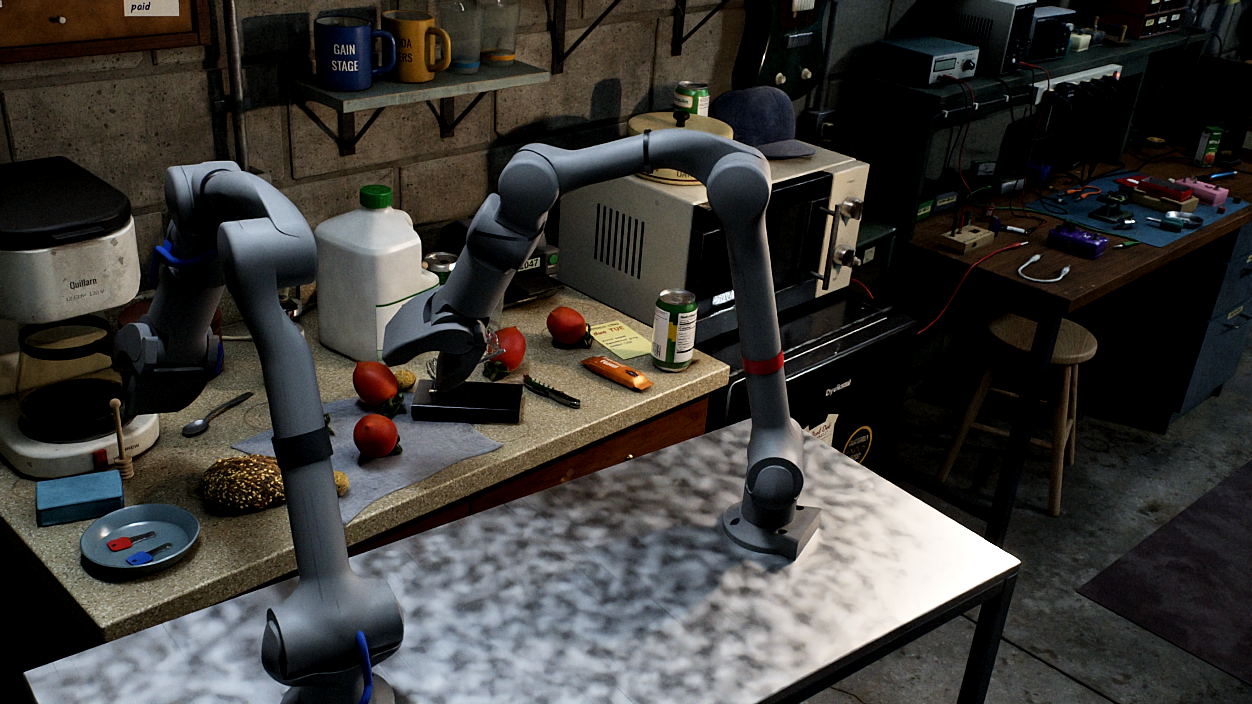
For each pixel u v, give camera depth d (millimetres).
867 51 2915
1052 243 2927
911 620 1345
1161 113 3854
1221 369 3795
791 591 1374
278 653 1065
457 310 1391
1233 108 3725
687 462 1609
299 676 1104
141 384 1359
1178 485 3440
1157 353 3649
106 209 1423
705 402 1952
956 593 1394
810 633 1310
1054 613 2864
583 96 2304
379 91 1820
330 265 1790
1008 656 2710
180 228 1240
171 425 1634
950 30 2985
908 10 2973
